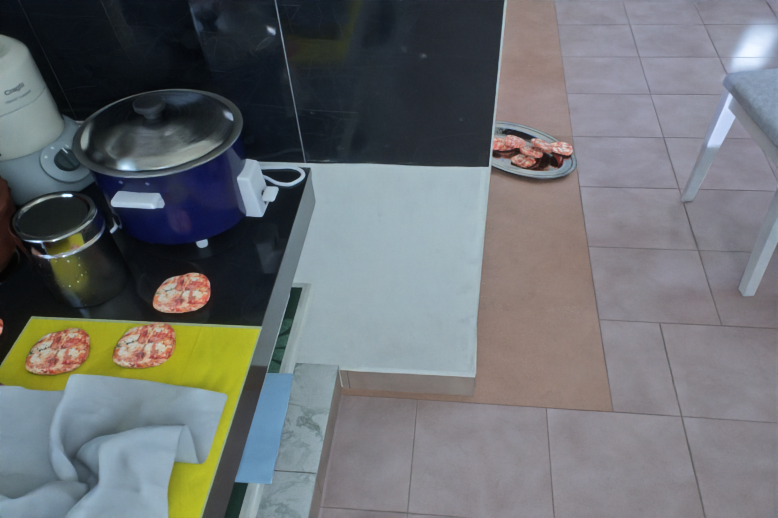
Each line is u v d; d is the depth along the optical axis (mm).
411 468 1600
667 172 2345
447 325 1520
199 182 949
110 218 1121
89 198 932
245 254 1046
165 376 886
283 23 991
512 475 1576
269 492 1458
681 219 2173
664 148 2443
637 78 2786
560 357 1807
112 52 1205
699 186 2176
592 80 2792
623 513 1504
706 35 3013
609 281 1995
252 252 1049
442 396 1735
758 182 2286
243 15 988
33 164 1109
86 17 1158
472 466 1596
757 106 1777
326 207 1272
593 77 2808
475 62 1009
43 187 1115
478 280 1396
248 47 1026
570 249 2097
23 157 1110
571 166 2360
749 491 1529
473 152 1136
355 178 1210
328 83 1060
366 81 1051
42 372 887
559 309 1926
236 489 1124
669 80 2764
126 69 1229
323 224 1308
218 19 996
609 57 2917
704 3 3232
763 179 2296
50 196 941
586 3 3290
